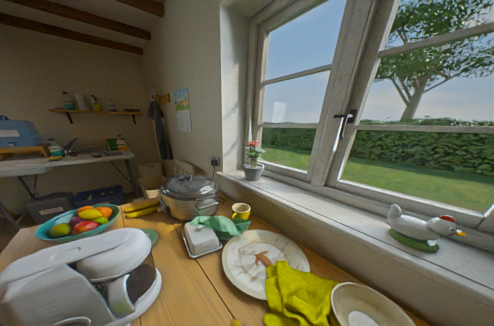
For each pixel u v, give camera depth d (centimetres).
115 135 202.9
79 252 30.4
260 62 80.2
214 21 72.4
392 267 42.1
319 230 56.6
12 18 120.3
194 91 103.6
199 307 38.3
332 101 57.3
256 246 56.9
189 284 43.7
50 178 181.3
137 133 216.4
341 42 53.2
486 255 38.0
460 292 31.4
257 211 82.4
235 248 54.9
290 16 64.6
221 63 76.2
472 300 32.6
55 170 181.5
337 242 52.4
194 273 46.9
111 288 29.6
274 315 36.7
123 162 218.5
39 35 144.7
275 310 36.9
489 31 34.5
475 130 38.1
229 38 74.3
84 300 29.5
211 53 79.9
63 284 27.0
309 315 33.5
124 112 184.7
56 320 28.1
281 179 85.0
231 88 83.8
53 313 27.6
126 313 30.9
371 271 46.4
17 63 143.0
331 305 35.2
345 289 39.4
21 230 64.6
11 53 139.5
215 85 83.9
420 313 39.9
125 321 34.3
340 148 61.4
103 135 195.9
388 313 35.3
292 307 35.4
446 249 39.7
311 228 59.0
